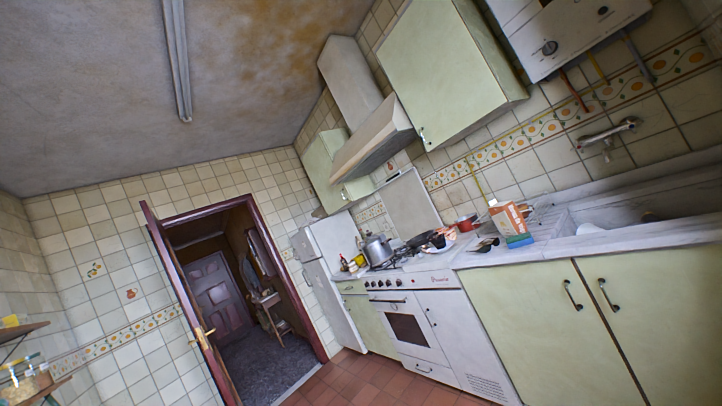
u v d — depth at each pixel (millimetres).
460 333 1271
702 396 662
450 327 1312
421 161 1795
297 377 2589
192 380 1995
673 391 707
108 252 1970
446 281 1229
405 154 1885
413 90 1302
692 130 862
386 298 1693
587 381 884
